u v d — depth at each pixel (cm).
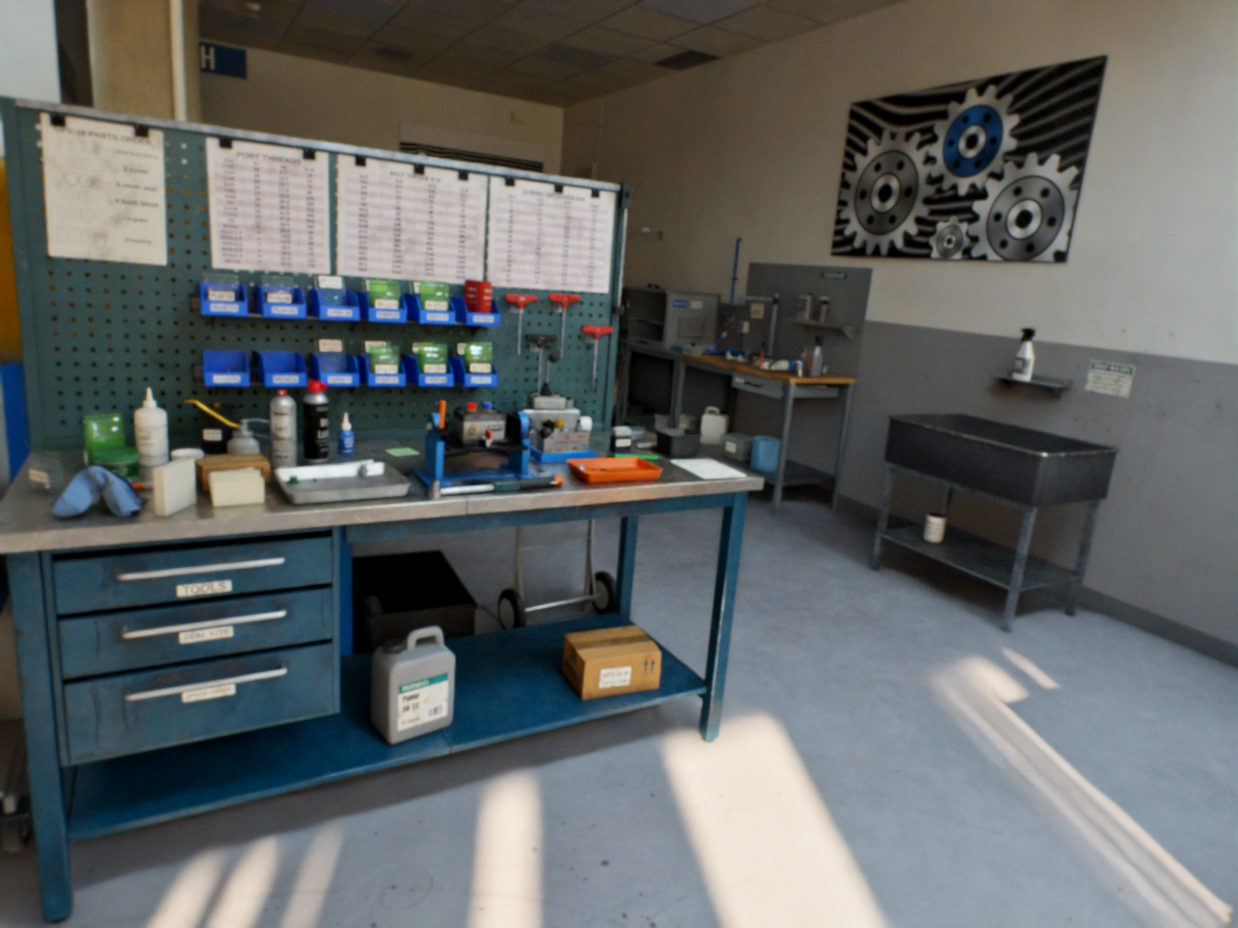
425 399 251.8
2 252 202.2
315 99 762.8
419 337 246.2
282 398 201.8
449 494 194.0
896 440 409.5
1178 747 277.1
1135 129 370.8
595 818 217.2
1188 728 290.5
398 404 247.9
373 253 233.4
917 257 477.1
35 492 171.0
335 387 237.3
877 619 365.1
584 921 182.5
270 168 215.2
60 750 163.6
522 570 389.1
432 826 209.0
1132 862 217.1
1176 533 363.3
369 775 227.4
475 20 588.6
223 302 203.0
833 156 536.6
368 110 788.0
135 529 157.3
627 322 744.5
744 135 616.5
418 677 210.6
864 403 522.5
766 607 368.5
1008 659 335.0
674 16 542.7
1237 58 334.8
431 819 211.6
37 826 163.8
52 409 203.9
